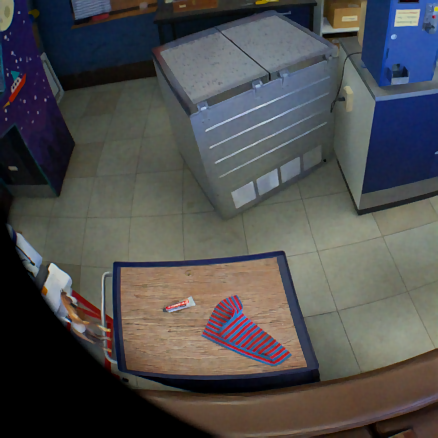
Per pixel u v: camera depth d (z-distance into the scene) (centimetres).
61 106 249.3
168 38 290.6
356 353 129.5
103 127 237.6
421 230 197.1
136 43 279.9
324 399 59.7
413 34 144.8
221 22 301.8
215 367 63.0
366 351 130.8
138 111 261.2
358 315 148.6
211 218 188.9
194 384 74.5
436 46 152.6
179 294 80.7
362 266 174.5
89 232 155.5
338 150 227.2
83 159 204.1
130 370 52.1
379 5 143.4
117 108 260.4
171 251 163.4
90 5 229.4
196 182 210.2
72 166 195.3
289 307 84.9
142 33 277.1
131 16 263.2
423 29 144.4
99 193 183.3
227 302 82.1
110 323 98.2
